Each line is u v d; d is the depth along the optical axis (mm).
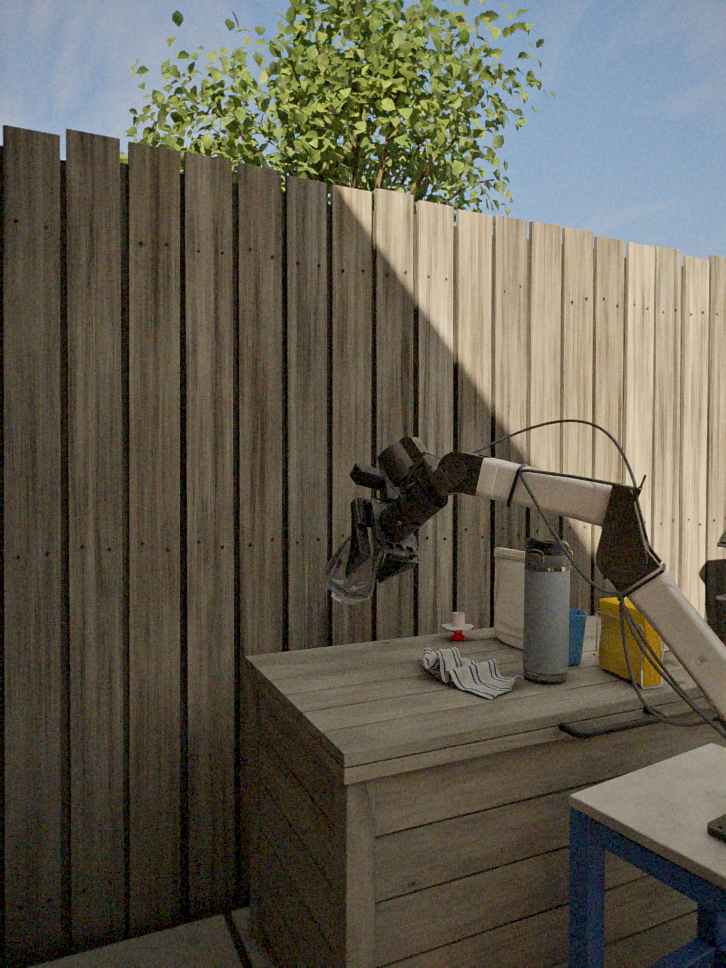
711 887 755
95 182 1343
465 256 1706
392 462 1034
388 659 1369
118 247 1363
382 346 1619
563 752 1108
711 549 2108
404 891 988
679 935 1229
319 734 1004
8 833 1304
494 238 1750
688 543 2063
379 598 1626
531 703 1119
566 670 1224
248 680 1495
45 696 1325
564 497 932
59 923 1343
